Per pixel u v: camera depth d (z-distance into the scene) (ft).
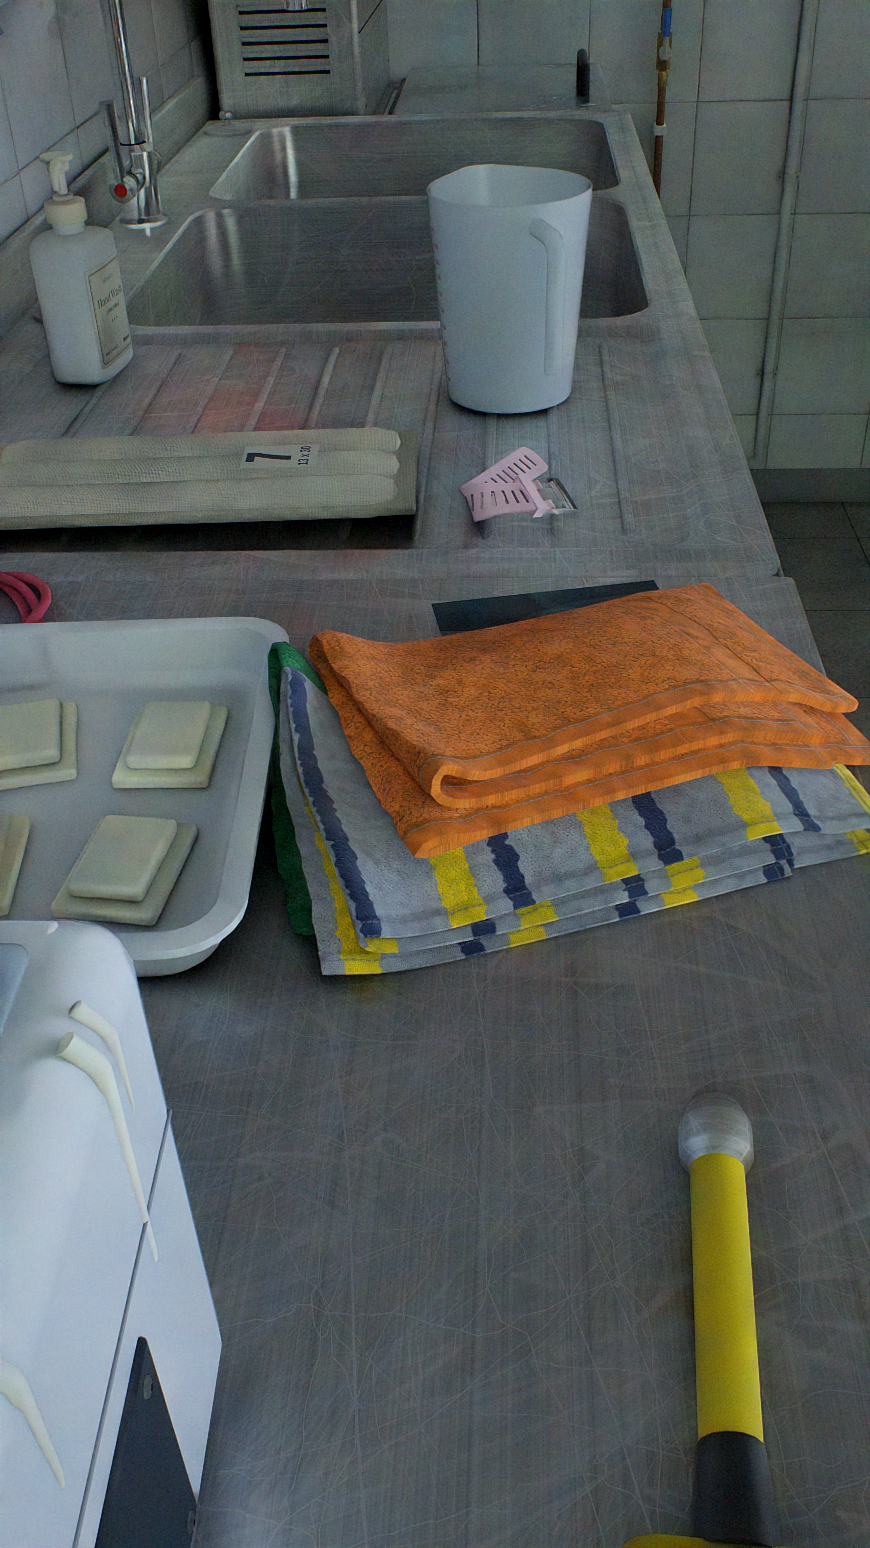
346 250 5.055
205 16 6.486
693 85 7.920
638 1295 1.300
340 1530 1.132
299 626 2.368
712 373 3.382
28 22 4.151
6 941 0.900
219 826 1.901
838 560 8.763
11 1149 0.764
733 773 1.854
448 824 1.732
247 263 5.101
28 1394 0.680
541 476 2.976
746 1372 1.167
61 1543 0.740
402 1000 1.630
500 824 1.737
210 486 2.795
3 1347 0.682
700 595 2.316
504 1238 1.357
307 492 2.770
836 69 7.823
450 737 1.844
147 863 1.767
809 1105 1.478
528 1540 1.120
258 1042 1.583
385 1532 1.129
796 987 1.623
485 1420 1.205
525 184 3.256
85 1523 0.784
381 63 7.221
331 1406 1.221
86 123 4.722
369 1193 1.407
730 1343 1.186
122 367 3.605
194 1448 1.078
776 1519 1.073
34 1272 0.724
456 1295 1.307
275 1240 1.365
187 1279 1.065
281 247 5.062
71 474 2.888
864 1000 1.601
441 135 6.196
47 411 3.408
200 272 4.970
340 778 1.841
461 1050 1.562
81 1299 0.787
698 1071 1.523
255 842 1.731
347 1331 1.280
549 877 1.739
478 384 3.228
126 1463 0.852
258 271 5.116
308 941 1.719
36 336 3.831
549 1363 1.247
